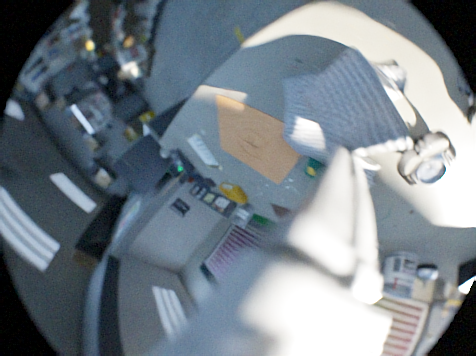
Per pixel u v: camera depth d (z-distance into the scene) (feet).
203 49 2.643
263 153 0.906
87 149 6.185
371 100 0.198
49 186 2.338
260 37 0.317
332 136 0.306
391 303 1.778
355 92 0.228
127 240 2.724
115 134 7.821
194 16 1.677
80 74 3.420
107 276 1.697
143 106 7.734
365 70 0.177
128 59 2.728
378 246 0.711
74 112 4.138
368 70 0.170
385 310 1.766
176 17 1.746
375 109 0.192
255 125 0.739
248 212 2.037
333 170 0.176
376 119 0.190
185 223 8.330
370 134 0.197
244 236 8.131
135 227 2.894
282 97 0.504
